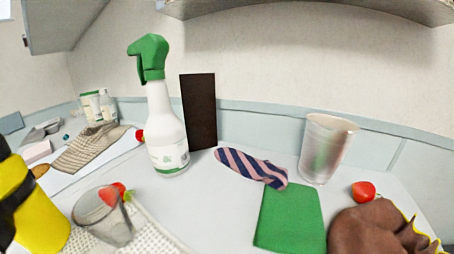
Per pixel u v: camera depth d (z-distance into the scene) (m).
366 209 0.110
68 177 0.189
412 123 0.132
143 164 0.249
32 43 0.291
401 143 0.153
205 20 0.237
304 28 0.174
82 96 0.435
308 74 0.203
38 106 0.641
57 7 0.203
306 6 0.156
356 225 0.097
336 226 0.109
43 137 0.361
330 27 0.155
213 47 0.256
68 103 0.895
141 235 0.121
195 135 0.282
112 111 0.487
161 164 0.200
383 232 0.074
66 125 0.528
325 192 0.173
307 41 0.181
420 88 0.106
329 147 0.152
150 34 0.137
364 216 0.106
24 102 0.520
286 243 0.104
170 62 0.317
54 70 0.706
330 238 0.099
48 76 0.670
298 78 0.213
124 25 0.333
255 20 0.201
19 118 0.491
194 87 0.242
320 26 0.161
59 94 0.801
